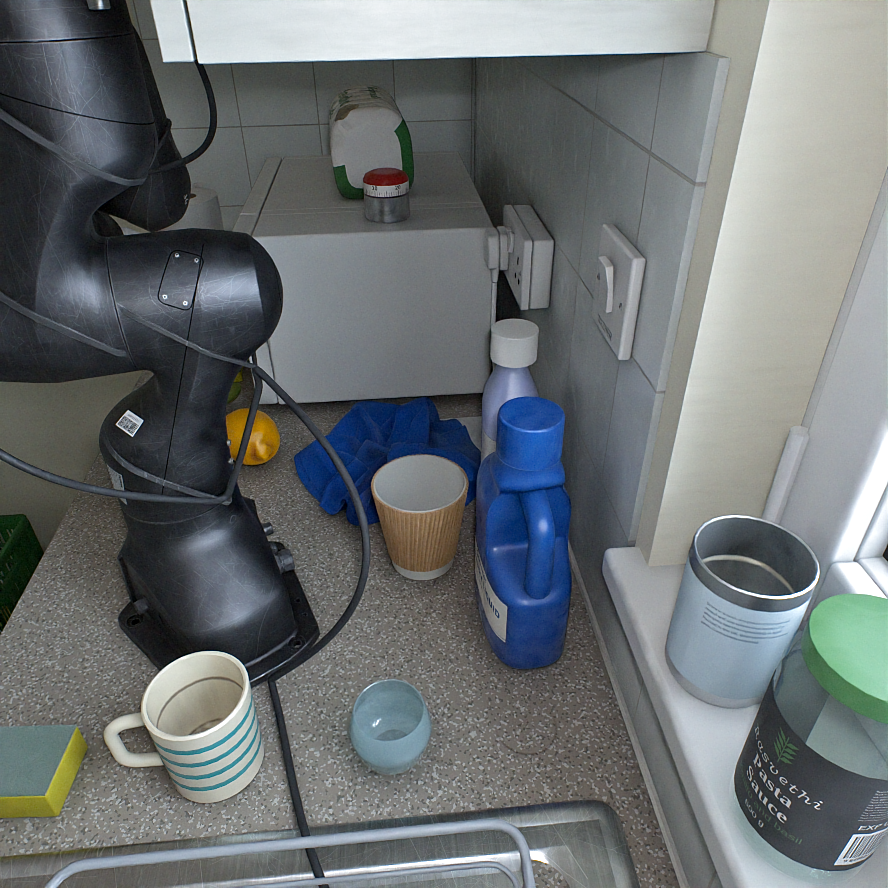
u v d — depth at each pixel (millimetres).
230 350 584
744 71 383
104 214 907
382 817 564
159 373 580
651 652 512
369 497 856
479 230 937
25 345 525
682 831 523
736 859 395
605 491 664
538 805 568
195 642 645
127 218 832
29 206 482
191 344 562
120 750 559
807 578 443
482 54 411
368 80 1333
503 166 1101
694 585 445
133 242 550
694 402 493
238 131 1362
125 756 566
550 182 804
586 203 668
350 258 942
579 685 664
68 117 457
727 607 426
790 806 358
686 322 478
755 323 461
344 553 815
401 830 436
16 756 575
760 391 492
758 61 371
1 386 1631
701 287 452
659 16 408
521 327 702
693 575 444
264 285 572
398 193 936
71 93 452
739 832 406
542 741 617
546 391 893
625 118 550
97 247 540
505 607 635
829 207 420
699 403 493
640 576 574
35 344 526
